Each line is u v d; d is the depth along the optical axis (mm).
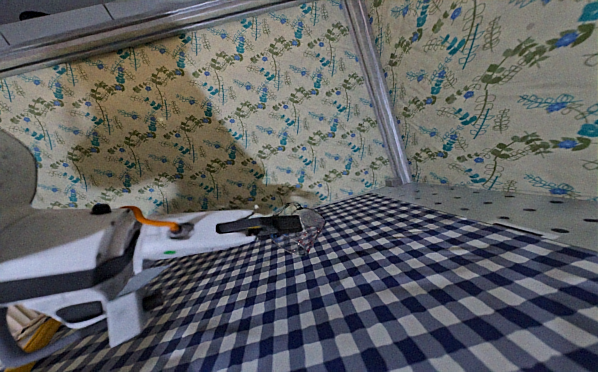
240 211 172
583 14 184
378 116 513
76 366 195
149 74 445
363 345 139
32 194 127
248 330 181
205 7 399
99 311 128
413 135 466
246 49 452
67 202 501
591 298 129
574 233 191
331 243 310
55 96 437
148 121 471
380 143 548
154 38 422
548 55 216
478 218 266
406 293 174
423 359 121
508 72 253
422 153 466
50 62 411
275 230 182
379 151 554
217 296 249
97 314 129
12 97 429
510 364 107
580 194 243
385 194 502
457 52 298
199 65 451
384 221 338
